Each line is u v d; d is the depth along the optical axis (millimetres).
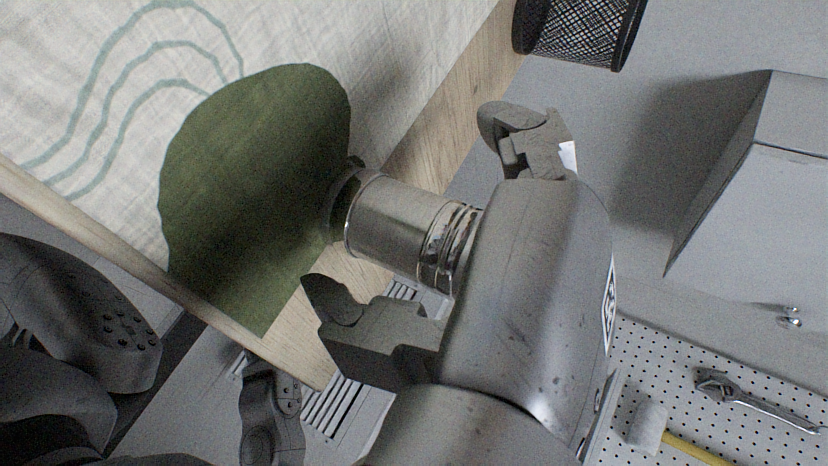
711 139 732
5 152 117
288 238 233
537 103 856
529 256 128
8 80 113
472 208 228
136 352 424
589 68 739
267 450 429
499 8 371
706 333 1080
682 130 745
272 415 446
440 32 296
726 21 583
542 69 788
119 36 131
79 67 125
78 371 352
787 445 920
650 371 1039
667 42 642
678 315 1113
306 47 197
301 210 234
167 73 147
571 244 128
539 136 179
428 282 226
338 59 218
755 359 1032
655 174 851
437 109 337
